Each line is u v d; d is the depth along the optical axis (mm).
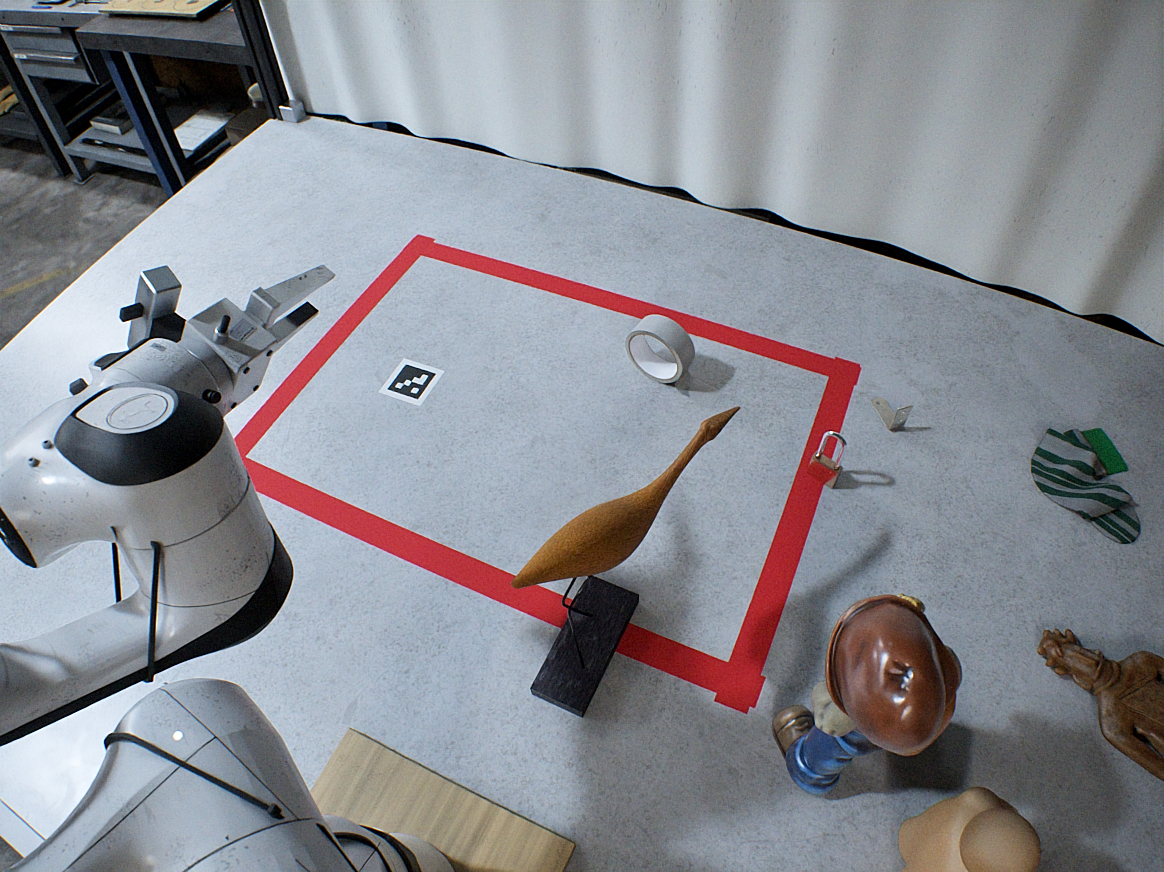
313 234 1295
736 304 1164
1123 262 1062
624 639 841
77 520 407
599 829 719
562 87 1271
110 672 426
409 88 1396
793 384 1064
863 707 498
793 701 794
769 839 708
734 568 892
